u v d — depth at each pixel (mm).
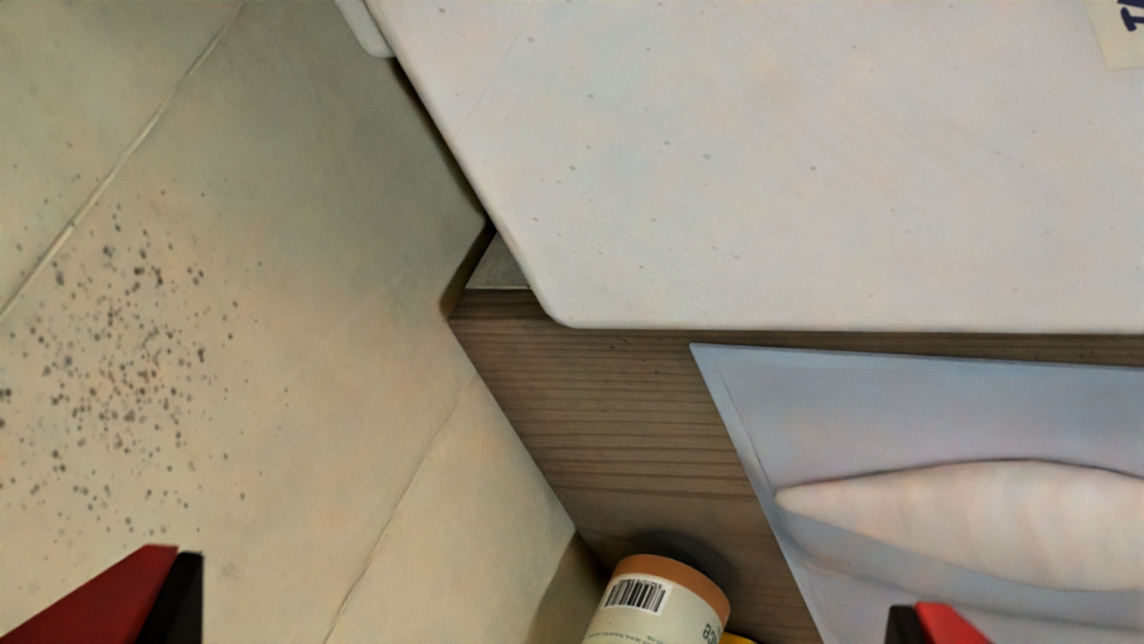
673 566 789
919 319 588
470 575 792
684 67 544
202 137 652
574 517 829
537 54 564
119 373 620
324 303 709
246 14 670
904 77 513
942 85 510
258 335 678
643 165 584
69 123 601
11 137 581
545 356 740
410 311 754
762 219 581
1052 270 548
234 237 666
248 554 675
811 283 595
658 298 633
